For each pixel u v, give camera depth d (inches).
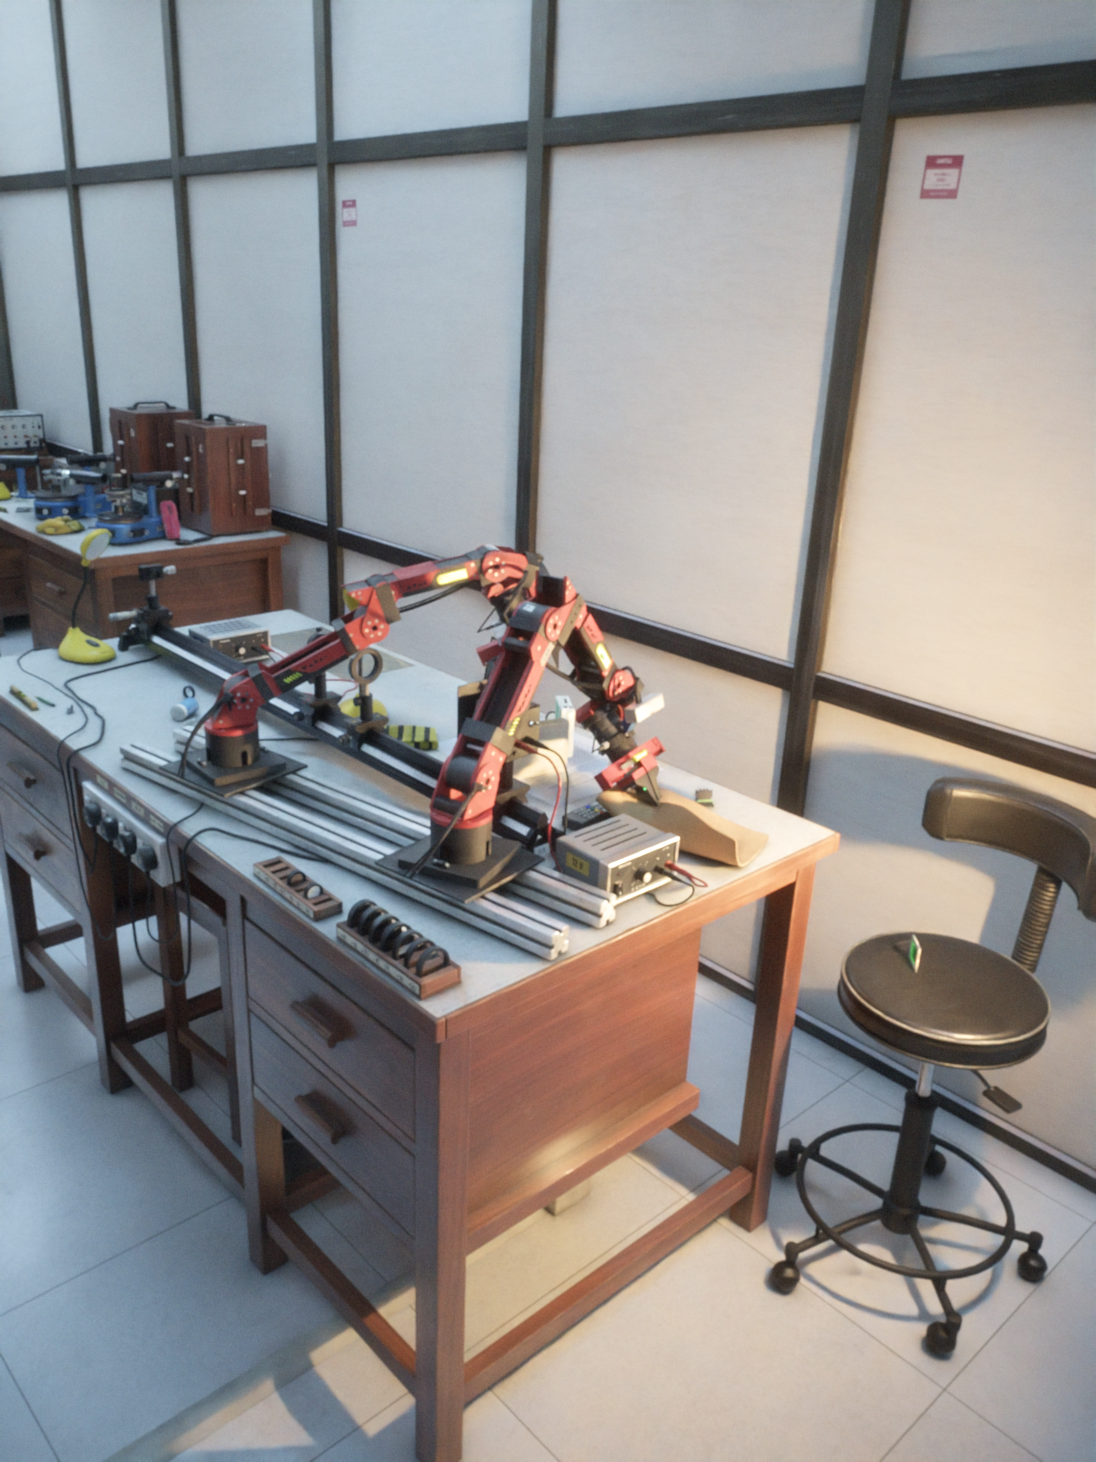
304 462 165.79
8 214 224.87
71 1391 76.76
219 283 172.38
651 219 111.11
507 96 121.44
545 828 74.27
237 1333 81.49
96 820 85.52
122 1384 77.39
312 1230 90.59
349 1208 92.90
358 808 77.82
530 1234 91.09
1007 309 88.19
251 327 168.45
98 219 197.03
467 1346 81.23
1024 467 89.83
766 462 107.40
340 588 164.95
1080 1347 83.19
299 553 172.21
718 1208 88.05
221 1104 103.97
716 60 102.12
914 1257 90.44
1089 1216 95.29
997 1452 75.29
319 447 162.09
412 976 60.16
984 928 101.13
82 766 88.37
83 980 121.29
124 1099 104.08
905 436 96.60
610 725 79.27
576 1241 90.61
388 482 151.83
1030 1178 99.19
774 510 107.90
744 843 78.20
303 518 167.43
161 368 191.85
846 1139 102.90
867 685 104.39
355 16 136.58
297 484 168.45
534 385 126.40
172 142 171.62
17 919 115.80
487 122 124.41
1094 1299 87.29
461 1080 62.42
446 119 128.98
